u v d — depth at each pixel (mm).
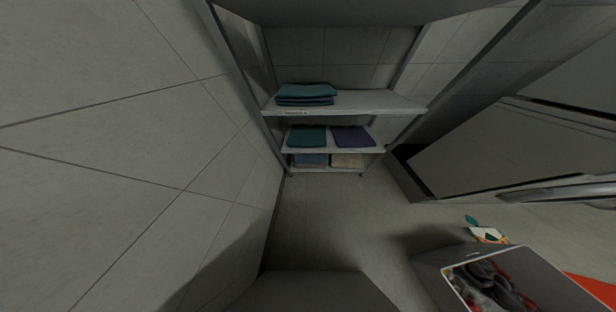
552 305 492
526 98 453
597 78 318
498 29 488
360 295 421
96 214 147
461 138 612
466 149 593
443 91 394
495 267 592
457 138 629
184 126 248
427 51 552
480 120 542
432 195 770
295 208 884
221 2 237
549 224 782
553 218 809
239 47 436
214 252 319
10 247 105
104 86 153
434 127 996
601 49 314
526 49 544
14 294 107
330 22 405
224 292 354
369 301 390
